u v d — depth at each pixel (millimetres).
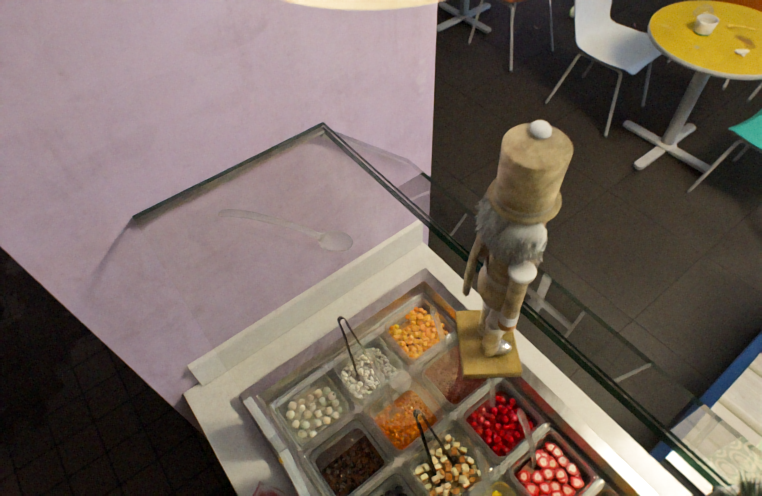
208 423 1252
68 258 854
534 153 405
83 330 2412
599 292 2456
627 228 2698
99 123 746
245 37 807
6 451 2070
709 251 2588
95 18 659
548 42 3849
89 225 840
